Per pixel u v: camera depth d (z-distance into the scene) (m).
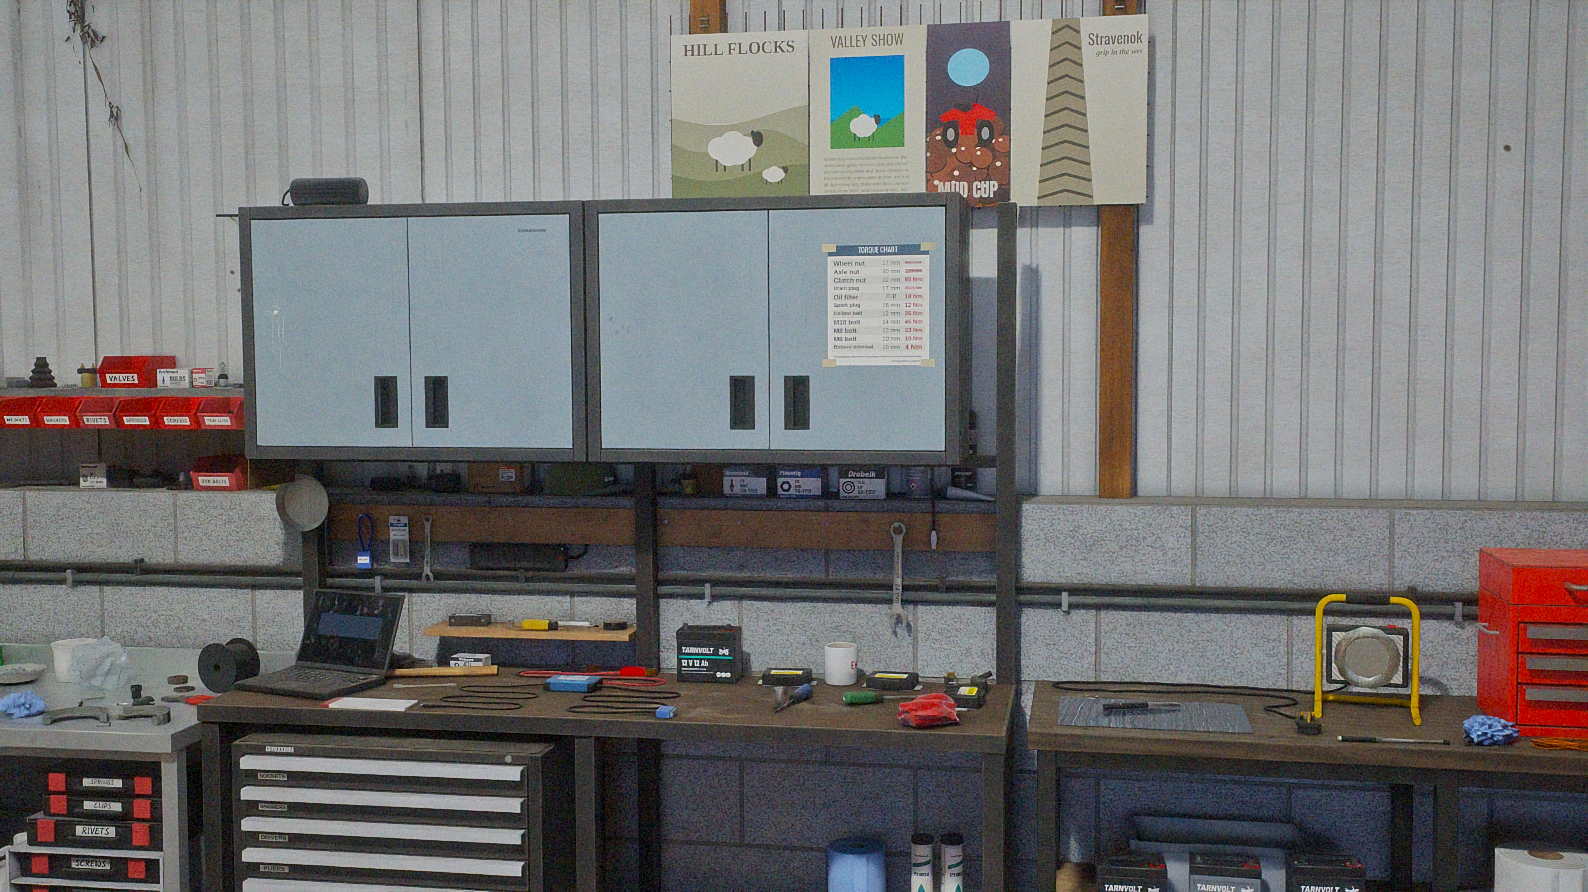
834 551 4.001
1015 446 3.850
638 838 4.073
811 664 4.031
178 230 4.493
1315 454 3.960
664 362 3.665
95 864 3.823
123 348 4.554
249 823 3.608
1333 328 3.933
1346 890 3.412
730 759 4.091
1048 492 4.088
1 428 4.642
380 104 4.361
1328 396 3.945
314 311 3.818
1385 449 3.928
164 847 3.737
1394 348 3.909
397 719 3.629
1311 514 3.781
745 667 4.065
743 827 4.096
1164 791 3.887
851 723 3.481
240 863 3.652
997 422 3.834
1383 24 3.871
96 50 4.503
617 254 3.669
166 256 4.505
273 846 3.630
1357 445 3.940
